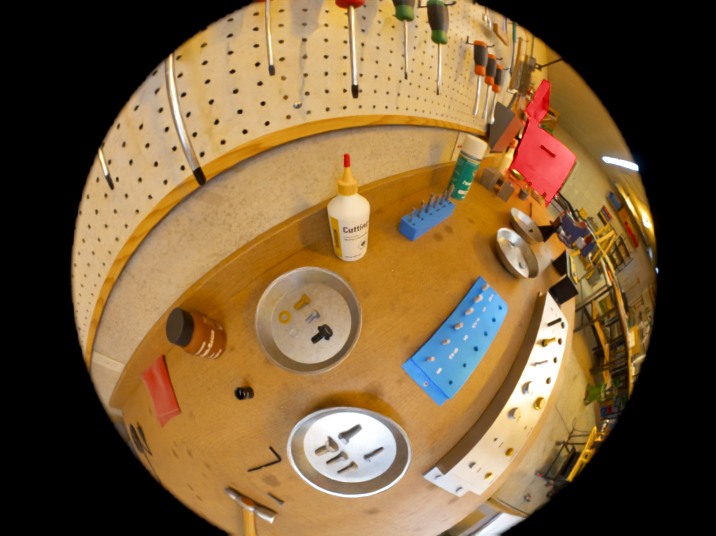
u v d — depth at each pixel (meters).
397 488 0.100
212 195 0.139
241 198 0.174
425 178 0.395
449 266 0.299
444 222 0.364
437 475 0.104
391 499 0.085
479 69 0.097
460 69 0.126
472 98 0.213
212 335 0.174
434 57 0.098
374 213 0.365
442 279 0.284
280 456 0.123
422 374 0.201
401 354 0.219
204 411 0.131
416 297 0.265
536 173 0.698
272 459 0.116
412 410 0.176
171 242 0.122
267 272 0.279
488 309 0.241
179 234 0.128
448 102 0.206
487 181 0.487
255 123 0.102
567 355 0.176
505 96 0.235
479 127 0.334
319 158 0.211
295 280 0.245
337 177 0.260
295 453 0.114
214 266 0.201
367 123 0.179
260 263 0.253
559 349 0.161
